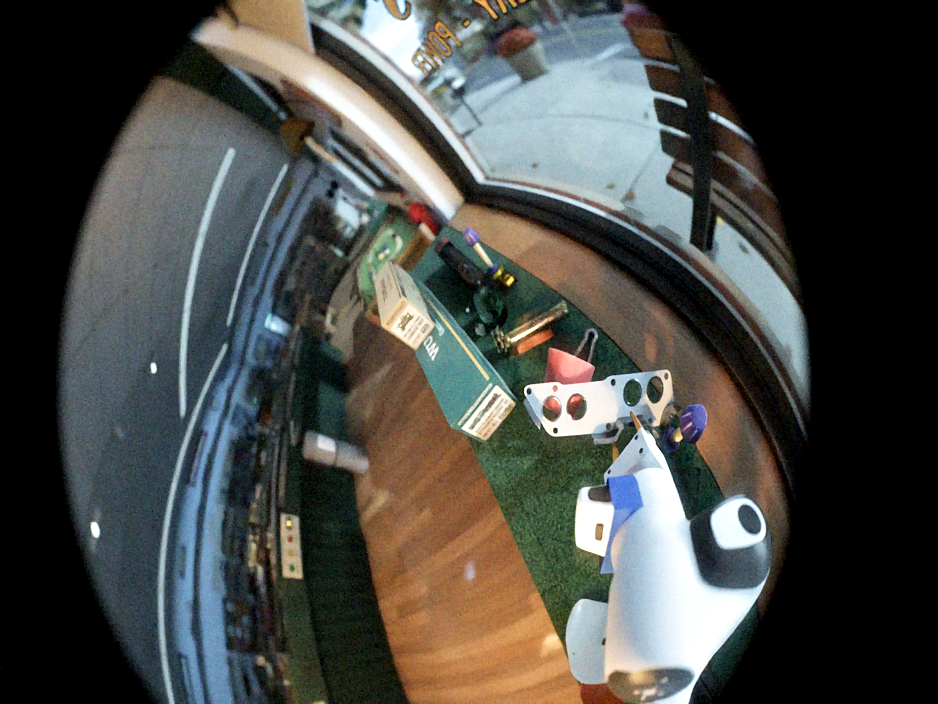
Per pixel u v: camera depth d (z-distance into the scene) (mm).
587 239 450
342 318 4072
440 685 808
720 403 157
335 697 635
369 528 1695
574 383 352
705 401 189
